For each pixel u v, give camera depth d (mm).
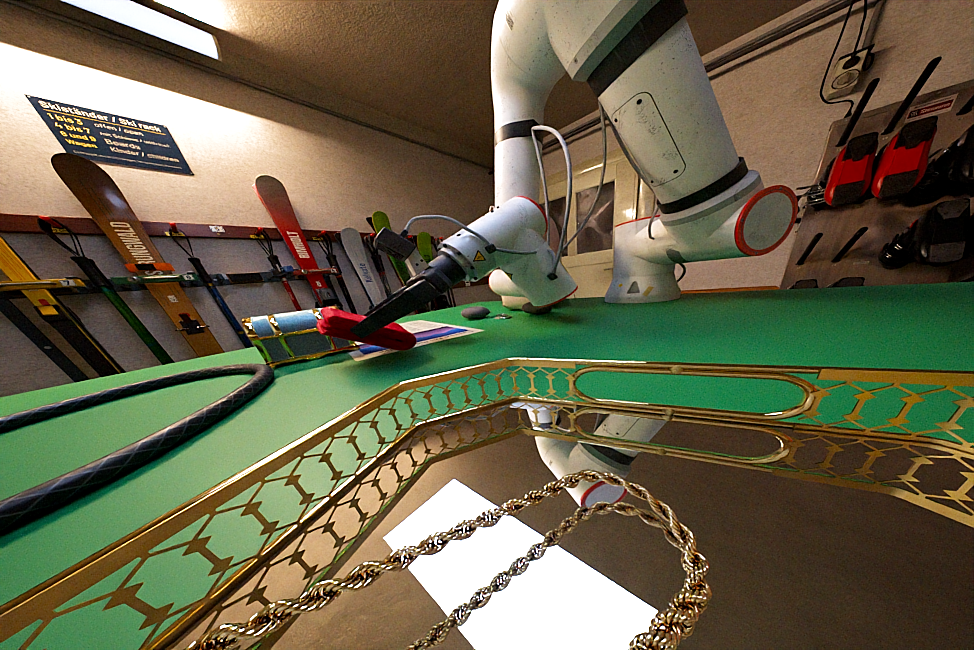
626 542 71
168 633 60
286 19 942
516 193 402
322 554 77
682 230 393
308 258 1311
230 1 867
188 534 98
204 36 937
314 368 316
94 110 879
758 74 1261
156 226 997
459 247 305
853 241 1177
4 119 778
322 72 1179
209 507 66
